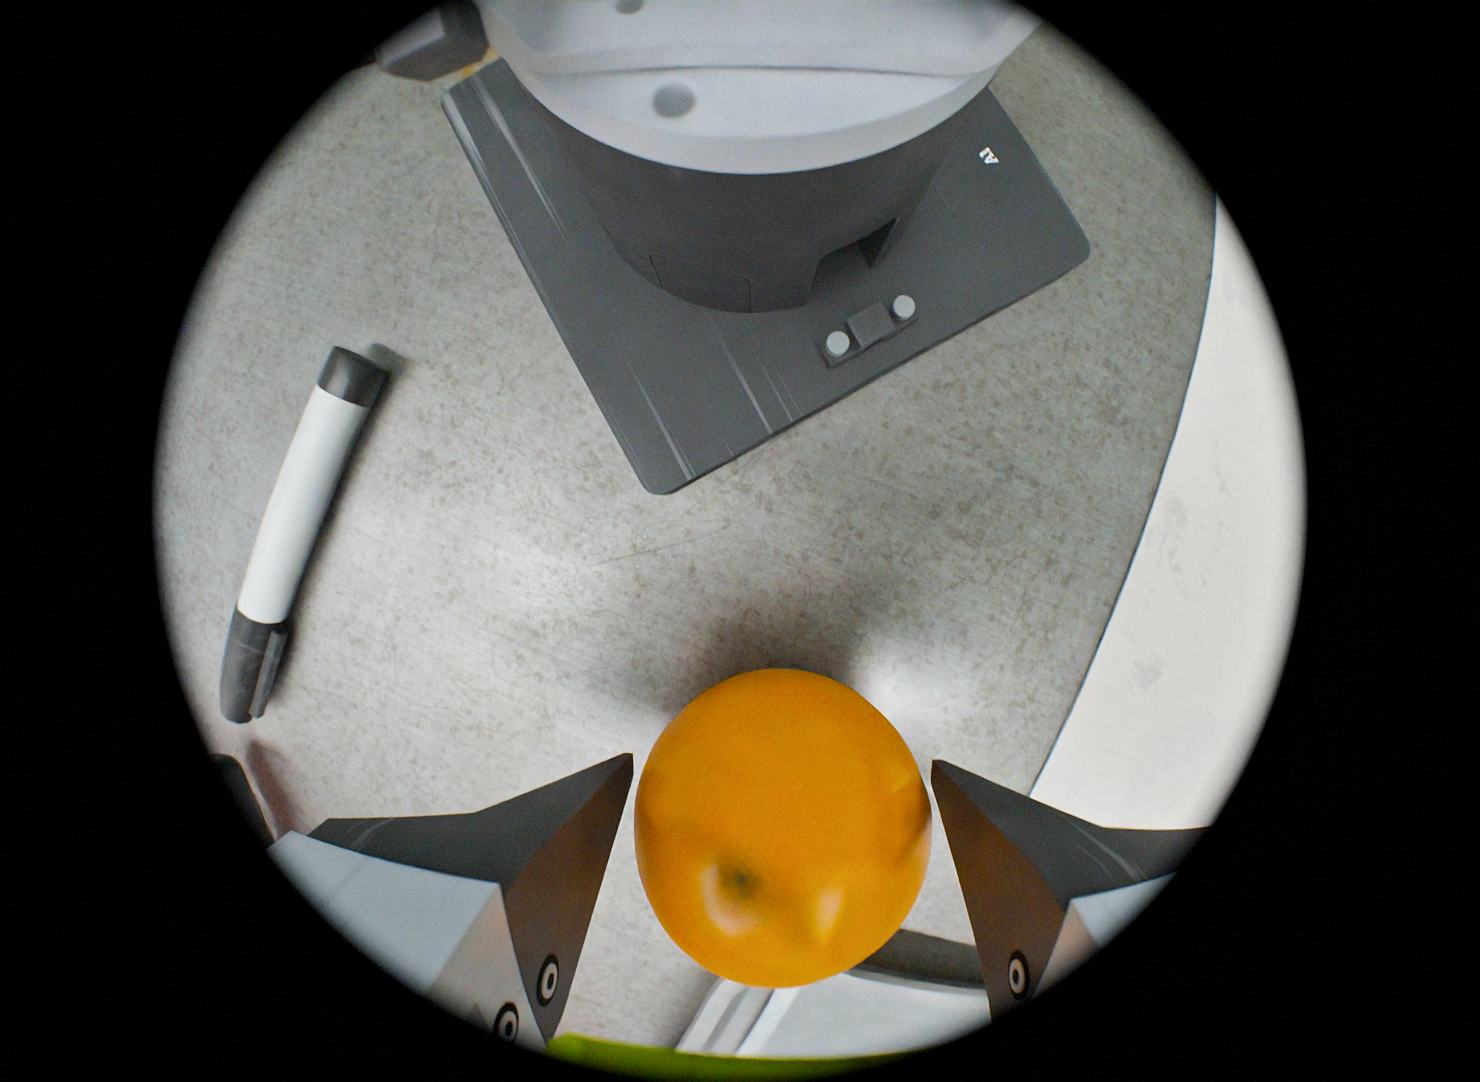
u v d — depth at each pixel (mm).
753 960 84
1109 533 144
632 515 149
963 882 87
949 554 146
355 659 154
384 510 152
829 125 62
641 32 58
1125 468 143
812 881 83
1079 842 66
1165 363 141
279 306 152
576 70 62
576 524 150
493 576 151
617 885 153
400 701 154
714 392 131
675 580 149
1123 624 143
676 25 58
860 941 85
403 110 149
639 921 153
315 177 151
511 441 150
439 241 149
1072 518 144
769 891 85
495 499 151
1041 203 126
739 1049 151
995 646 146
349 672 154
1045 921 56
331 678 155
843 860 85
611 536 150
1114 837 66
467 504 151
